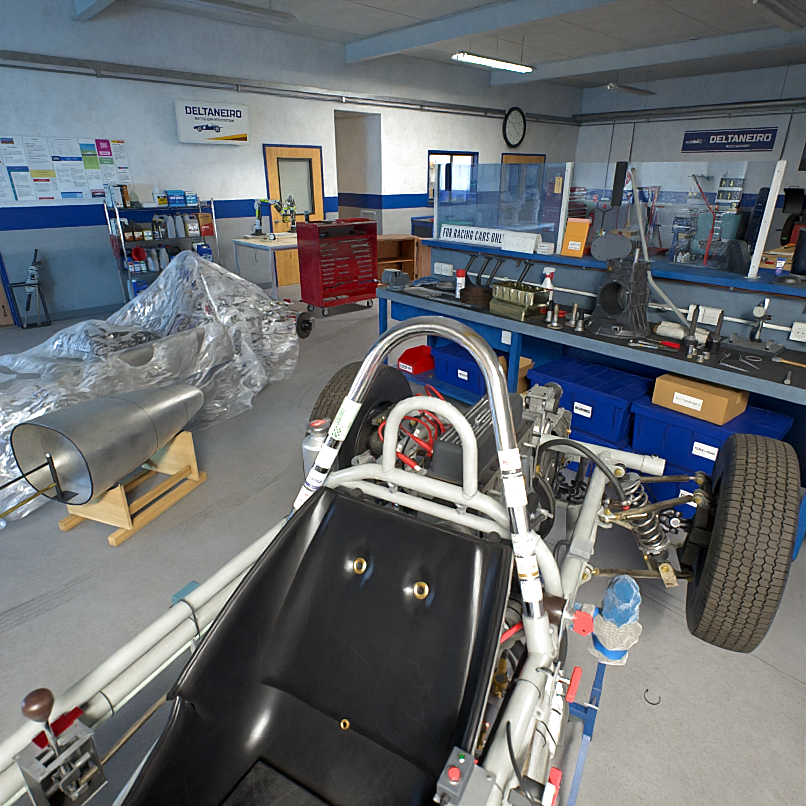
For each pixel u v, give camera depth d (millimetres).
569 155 12800
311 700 957
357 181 9790
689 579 1514
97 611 2265
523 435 1409
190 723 894
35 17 5660
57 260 6434
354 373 1864
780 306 2821
